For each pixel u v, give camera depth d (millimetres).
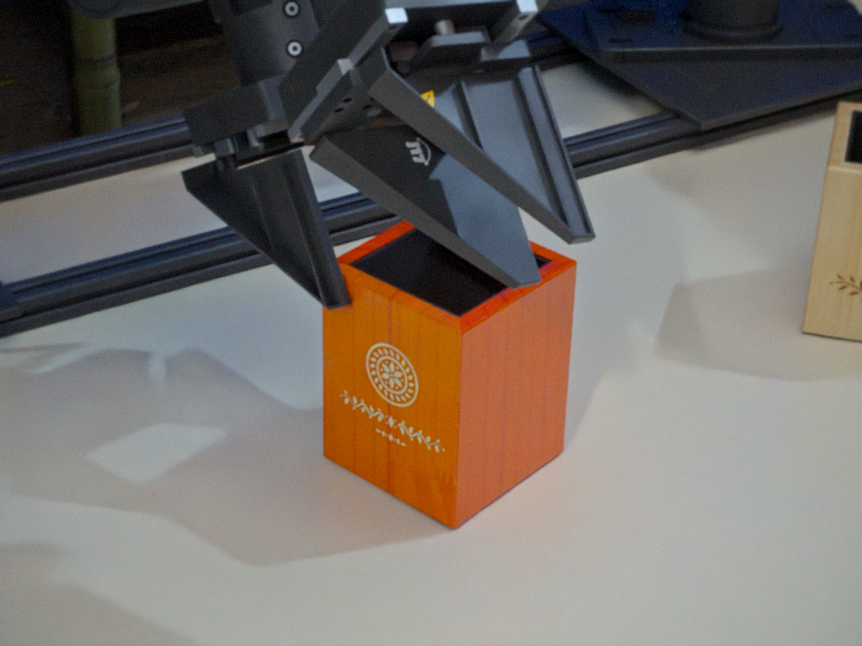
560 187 732
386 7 695
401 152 760
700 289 1073
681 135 1209
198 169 910
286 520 892
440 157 767
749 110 1204
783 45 1262
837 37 1275
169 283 1053
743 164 1199
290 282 1068
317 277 869
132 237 1106
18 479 913
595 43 1265
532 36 1303
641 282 1077
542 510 903
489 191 771
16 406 963
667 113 1210
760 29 1265
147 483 913
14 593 845
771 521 900
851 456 944
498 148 727
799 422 968
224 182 909
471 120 723
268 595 847
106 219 1122
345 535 884
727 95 1220
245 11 894
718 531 893
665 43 1261
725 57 1261
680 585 860
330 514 896
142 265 1040
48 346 1009
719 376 1000
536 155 733
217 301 1050
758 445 950
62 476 916
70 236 1105
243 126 872
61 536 878
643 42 1261
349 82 715
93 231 1110
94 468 922
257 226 897
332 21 729
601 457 939
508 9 727
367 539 882
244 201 901
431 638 827
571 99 1270
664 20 1292
